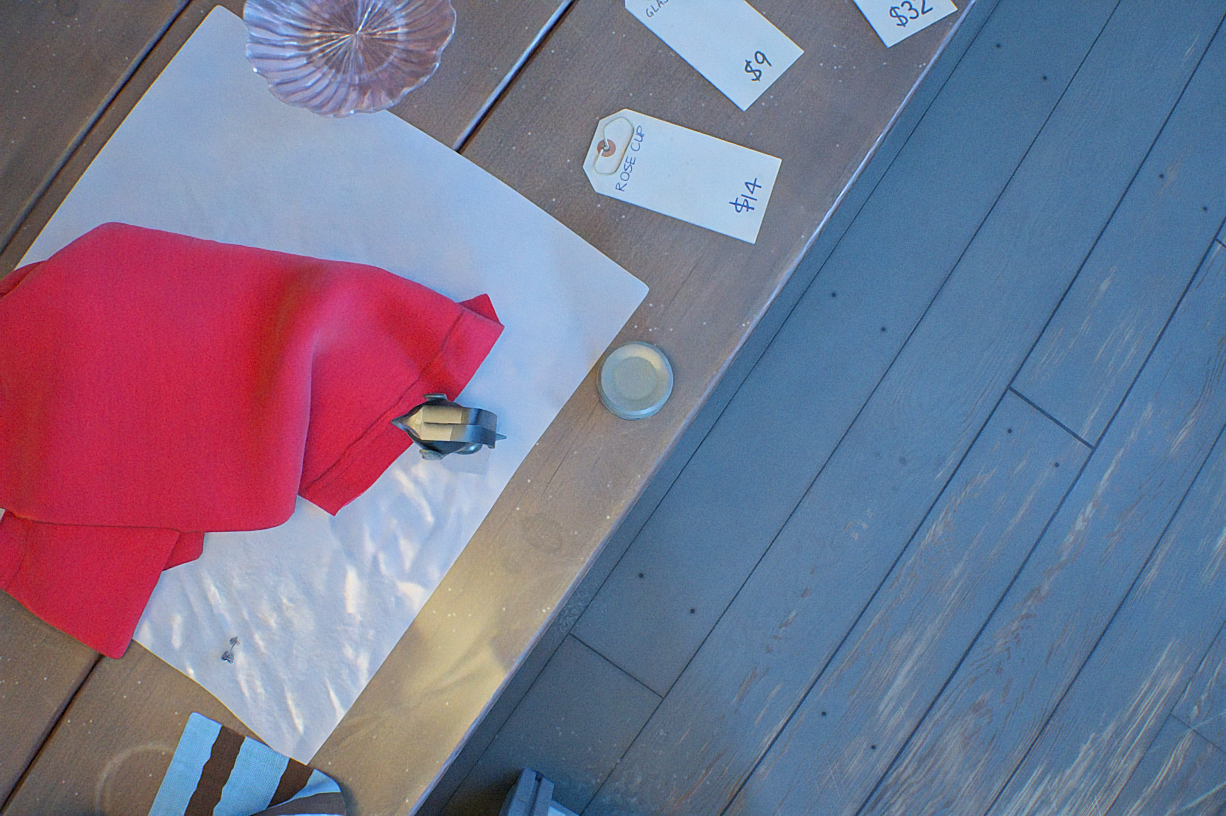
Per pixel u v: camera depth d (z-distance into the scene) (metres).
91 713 0.706
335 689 0.706
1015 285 1.504
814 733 1.442
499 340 0.730
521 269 0.735
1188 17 1.548
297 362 0.681
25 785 0.701
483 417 0.643
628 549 1.470
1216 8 1.549
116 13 0.759
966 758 1.436
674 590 1.464
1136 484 1.473
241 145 0.746
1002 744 1.437
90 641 0.697
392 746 0.703
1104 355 1.493
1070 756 1.434
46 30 0.759
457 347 0.699
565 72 0.751
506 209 0.739
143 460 0.697
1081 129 1.528
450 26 0.755
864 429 1.484
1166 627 1.451
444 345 0.700
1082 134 1.528
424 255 0.736
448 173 0.742
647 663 1.454
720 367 0.728
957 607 1.458
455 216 0.739
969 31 1.545
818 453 1.482
